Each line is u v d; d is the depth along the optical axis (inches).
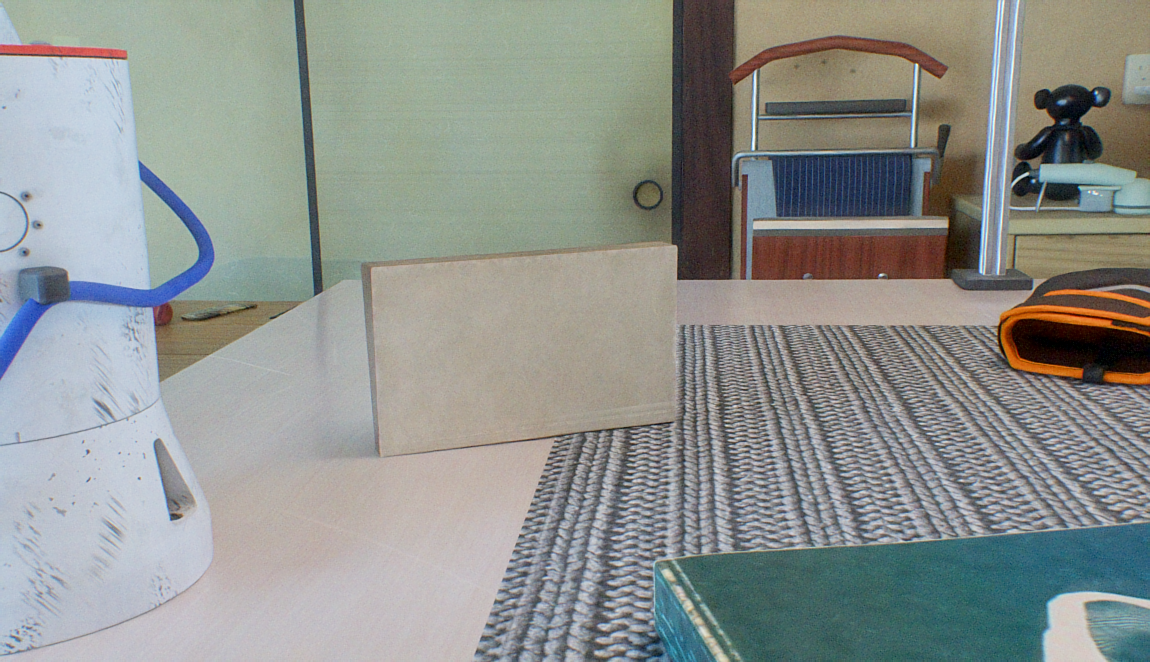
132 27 109.18
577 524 21.80
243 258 112.30
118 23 109.26
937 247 84.33
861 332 38.17
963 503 22.71
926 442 26.51
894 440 26.68
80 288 17.59
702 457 25.61
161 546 18.90
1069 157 91.02
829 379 32.19
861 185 94.20
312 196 108.89
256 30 107.92
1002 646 14.57
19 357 17.46
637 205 105.56
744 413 28.98
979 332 37.90
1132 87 97.81
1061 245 82.06
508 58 104.42
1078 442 26.44
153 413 19.58
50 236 17.48
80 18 109.58
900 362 34.03
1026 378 32.05
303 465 25.65
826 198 94.70
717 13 100.78
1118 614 15.39
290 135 109.45
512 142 105.82
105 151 18.15
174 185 111.67
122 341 18.67
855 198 94.47
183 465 20.19
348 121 107.17
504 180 106.57
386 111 106.59
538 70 104.32
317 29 105.88
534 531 21.50
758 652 14.37
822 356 34.91
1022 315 32.37
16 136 17.01
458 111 105.84
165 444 19.71
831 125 101.96
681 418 28.62
